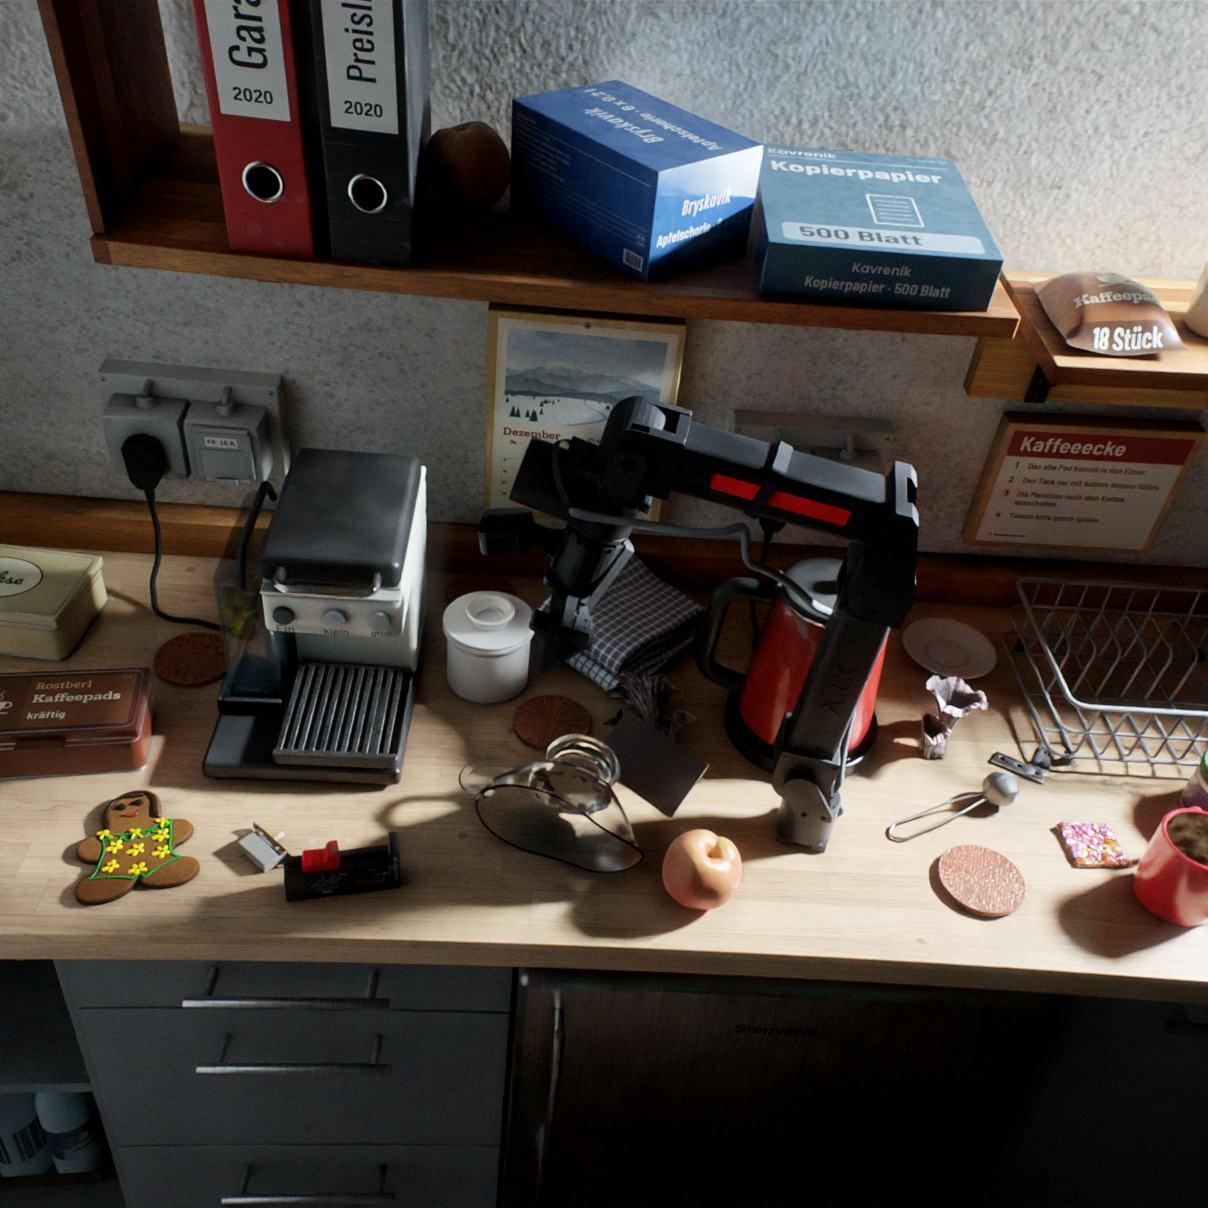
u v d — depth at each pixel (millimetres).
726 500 1054
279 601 1208
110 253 1082
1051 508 1599
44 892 1201
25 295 1426
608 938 1211
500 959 1214
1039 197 1368
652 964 1225
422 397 1512
